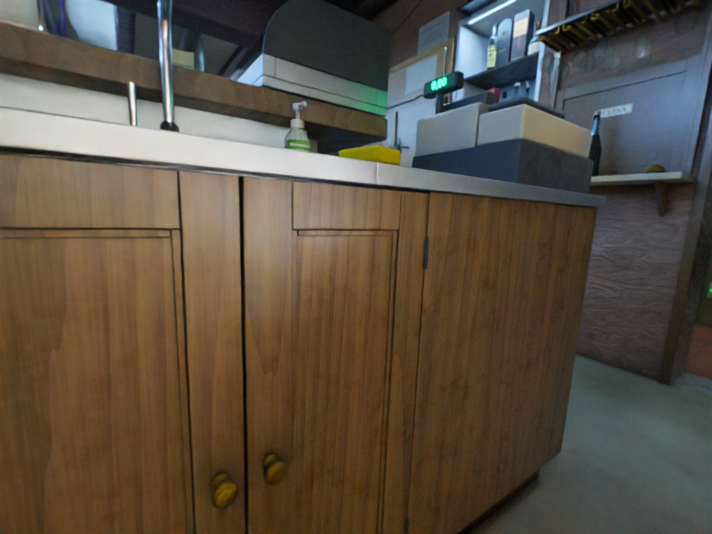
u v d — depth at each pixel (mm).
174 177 338
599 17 1635
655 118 1687
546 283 822
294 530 497
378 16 3403
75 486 335
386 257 522
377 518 602
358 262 493
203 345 378
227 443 413
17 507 311
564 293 888
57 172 288
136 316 342
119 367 341
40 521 323
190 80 670
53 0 3581
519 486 1000
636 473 1102
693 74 1561
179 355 369
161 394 367
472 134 804
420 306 574
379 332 538
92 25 4152
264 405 434
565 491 1017
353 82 891
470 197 607
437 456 671
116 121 682
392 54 3267
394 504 615
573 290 917
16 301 290
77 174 295
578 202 826
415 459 631
